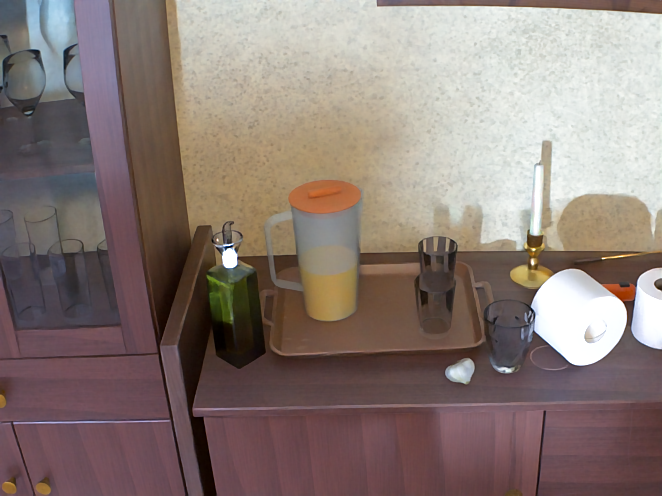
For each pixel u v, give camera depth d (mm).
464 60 1721
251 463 1680
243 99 1755
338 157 1835
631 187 1883
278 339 1714
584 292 1602
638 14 1664
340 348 1700
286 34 1680
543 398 1599
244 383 1633
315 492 1724
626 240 1956
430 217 1918
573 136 1817
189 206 1886
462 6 1657
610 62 1724
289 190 1874
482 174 1864
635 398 1598
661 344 1693
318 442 1655
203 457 1782
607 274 1895
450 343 1710
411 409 1591
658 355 1690
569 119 1795
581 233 1945
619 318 1641
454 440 1659
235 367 1667
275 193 1877
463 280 1866
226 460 1675
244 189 1869
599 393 1608
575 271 1654
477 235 1945
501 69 1733
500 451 1676
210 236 1873
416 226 1930
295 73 1728
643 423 1647
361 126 1797
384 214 1912
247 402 1594
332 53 1707
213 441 1649
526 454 1682
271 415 1592
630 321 1770
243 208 1894
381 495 1731
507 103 1774
